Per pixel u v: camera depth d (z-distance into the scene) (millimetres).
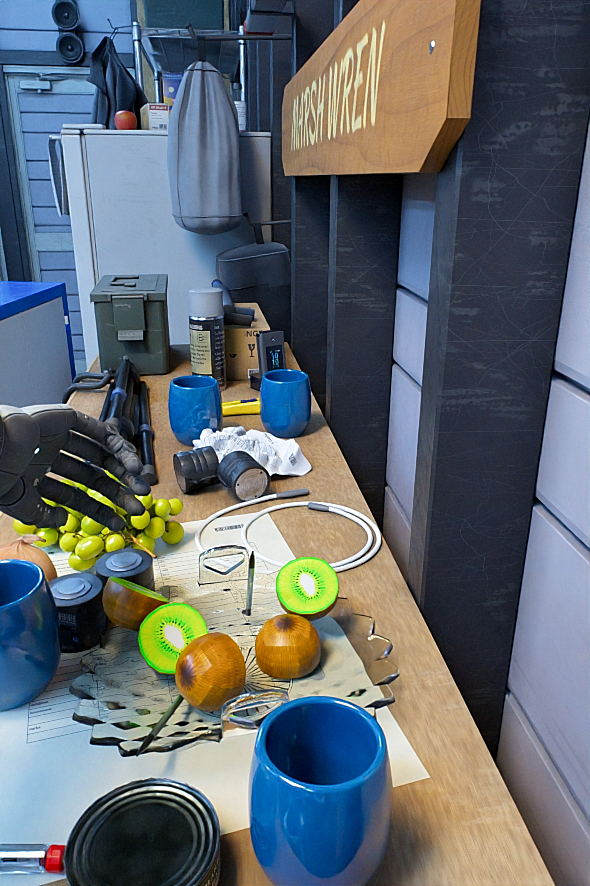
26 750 486
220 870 397
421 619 634
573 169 521
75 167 1877
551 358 575
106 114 2685
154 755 482
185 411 1004
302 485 909
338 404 1115
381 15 636
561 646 587
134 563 628
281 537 776
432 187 873
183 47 3096
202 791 454
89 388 1284
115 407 949
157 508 712
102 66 2695
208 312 1240
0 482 433
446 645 672
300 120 1190
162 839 388
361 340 1080
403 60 573
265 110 2337
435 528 622
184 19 2807
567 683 579
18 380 2292
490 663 688
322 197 1484
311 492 889
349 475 941
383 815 363
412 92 552
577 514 552
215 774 467
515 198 523
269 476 856
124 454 535
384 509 1196
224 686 488
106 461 549
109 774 467
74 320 4946
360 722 397
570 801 588
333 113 890
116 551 650
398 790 456
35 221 4675
